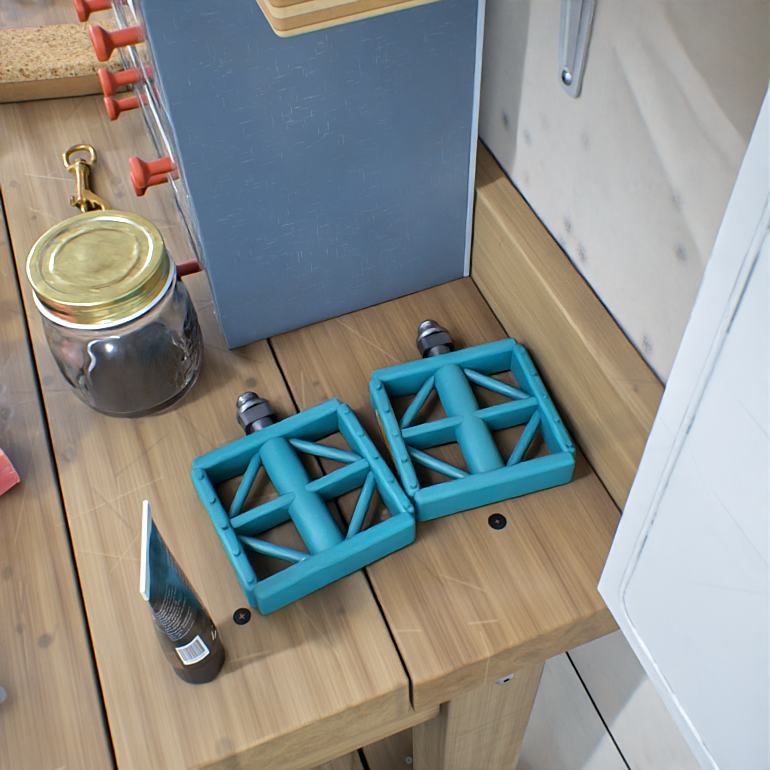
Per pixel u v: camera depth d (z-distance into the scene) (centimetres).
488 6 51.0
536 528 48.0
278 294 54.2
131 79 55.6
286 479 48.0
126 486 50.4
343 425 50.5
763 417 24.6
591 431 49.2
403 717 59.3
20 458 51.8
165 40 40.1
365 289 56.7
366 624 45.0
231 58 41.9
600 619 46.2
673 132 38.2
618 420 45.6
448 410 51.0
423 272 57.5
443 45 45.6
